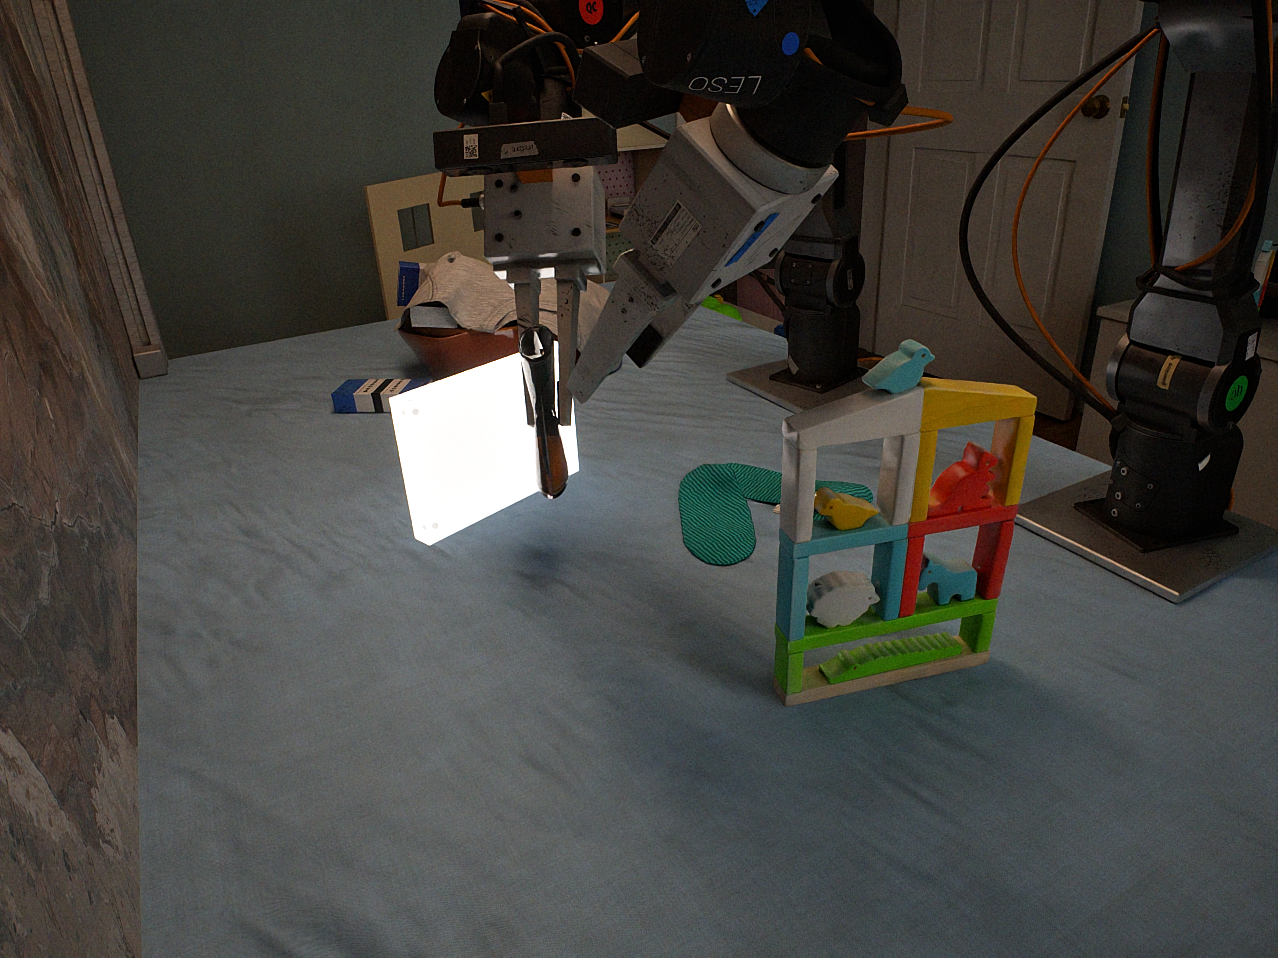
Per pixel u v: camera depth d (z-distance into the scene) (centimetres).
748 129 38.3
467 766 47.8
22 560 37.3
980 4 254.9
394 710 52.3
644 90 38.2
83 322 76.3
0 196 53.1
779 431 88.5
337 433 93.6
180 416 101.0
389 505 77.3
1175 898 37.9
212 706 53.2
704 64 32.3
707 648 56.5
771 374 101.7
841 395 94.5
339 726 51.2
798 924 38.0
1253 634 54.7
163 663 57.4
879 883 39.7
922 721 49.3
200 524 75.6
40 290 59.0
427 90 222.4
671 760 47.5
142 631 61.0
